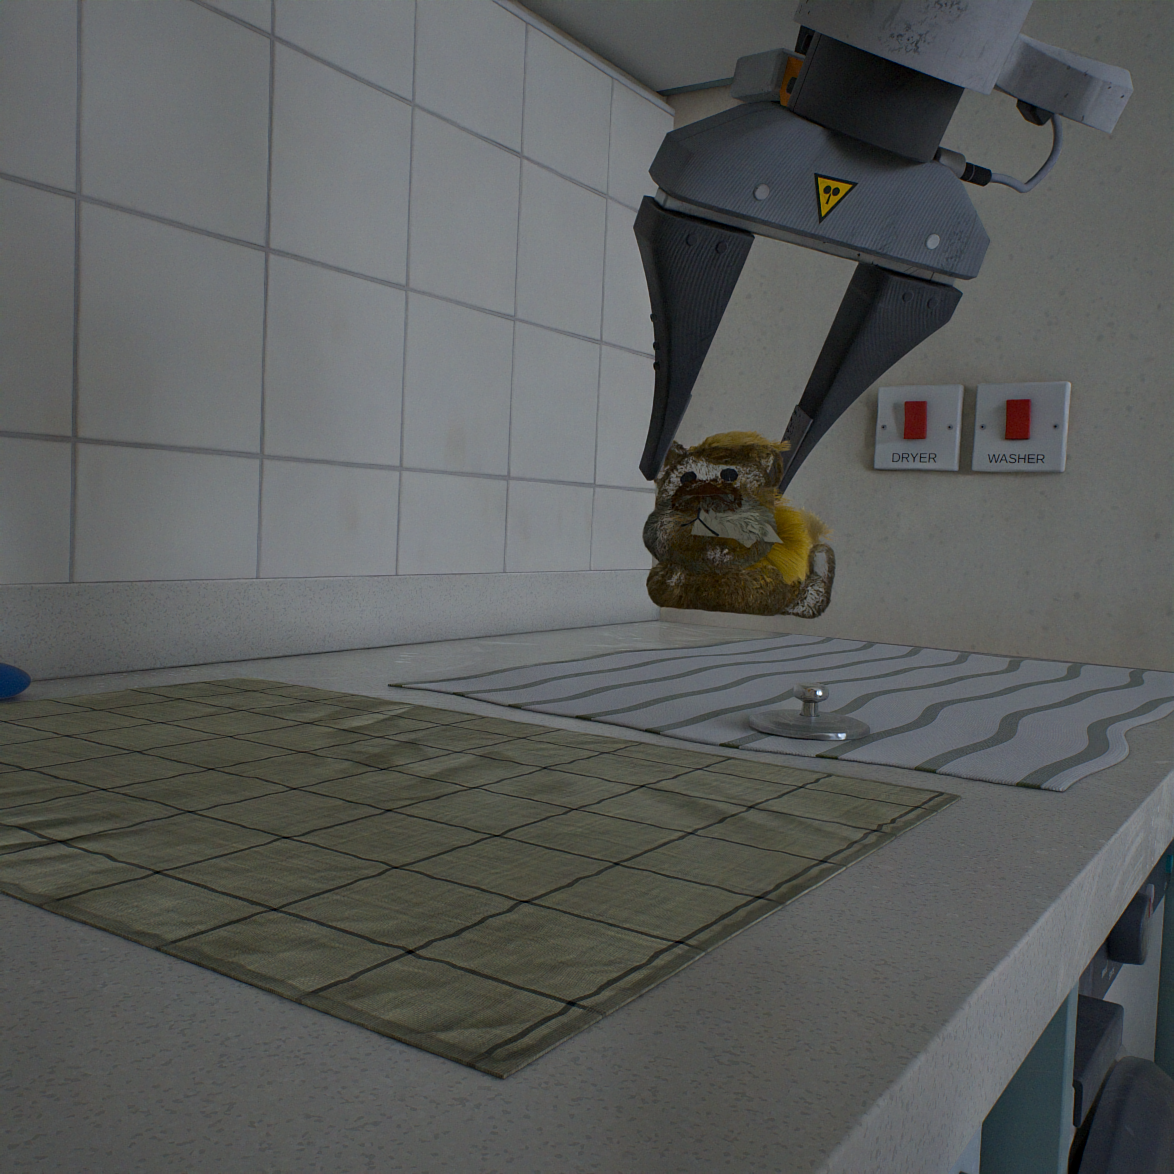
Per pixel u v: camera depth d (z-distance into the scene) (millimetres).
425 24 1001
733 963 315
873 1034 275
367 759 539
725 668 944
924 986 305
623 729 655
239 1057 249
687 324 448
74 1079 237
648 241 426
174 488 823
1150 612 1095
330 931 322
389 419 997
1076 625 1130
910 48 388
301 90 894
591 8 1127
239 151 850
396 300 994
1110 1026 662
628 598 1313
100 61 755
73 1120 222
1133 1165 741
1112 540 1111
